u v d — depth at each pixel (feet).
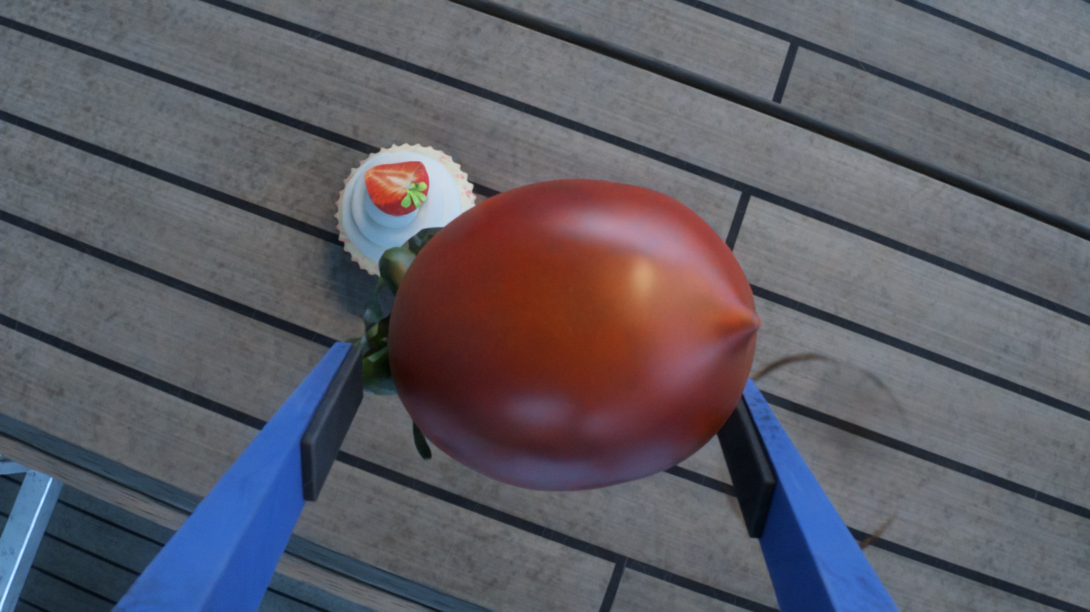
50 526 3.530
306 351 1.305
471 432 0.395
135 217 1.327
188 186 1.339
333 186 1.349
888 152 1.414
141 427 1.274
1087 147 1.422
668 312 0.360
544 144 1.375
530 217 0.391
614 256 0.366
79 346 1.290
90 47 1.370
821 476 1.308
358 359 0.460
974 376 1.344
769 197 1.377
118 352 1.291
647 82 1.400
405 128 1.370
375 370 0.478
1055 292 1.374
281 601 3.529
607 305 0.358
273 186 1.345
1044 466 1.325
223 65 1.374
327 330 1.312
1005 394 1.342
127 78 1.364
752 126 1.396
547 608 1.259
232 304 1.311
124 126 1.350
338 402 0.419
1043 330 1.362
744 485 0.414
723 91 1.424
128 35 1.376
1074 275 1.380
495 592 1.259
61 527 3.532
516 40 1.403
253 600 0.321
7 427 1.355
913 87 1.424
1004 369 1.349
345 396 0.435
